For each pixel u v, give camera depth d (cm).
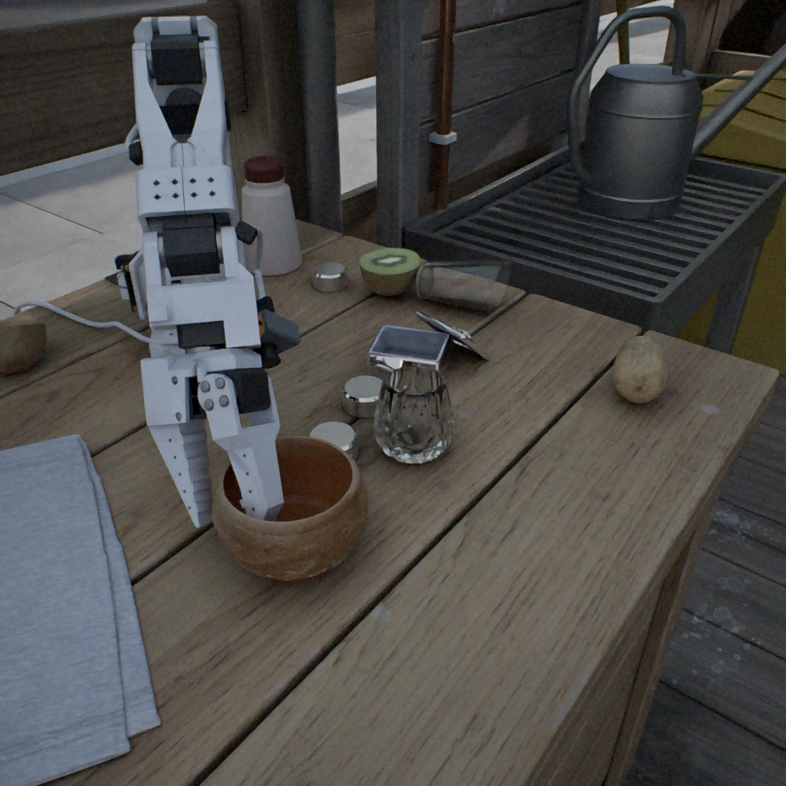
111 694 36.5
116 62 75.8
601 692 63.4
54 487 48.9
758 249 133.4
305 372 61.3
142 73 45.5
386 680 37.6
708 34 206.5
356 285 74.7
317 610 41.2
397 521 47.0
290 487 47.2
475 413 56.7
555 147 147.7
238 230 42.9
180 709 36.3
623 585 42.8
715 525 131.5
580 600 41.9
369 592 42.3
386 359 59.2
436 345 62.7
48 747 34.2
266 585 42.7
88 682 37.0
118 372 61.2
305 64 86.1
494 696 36.9
